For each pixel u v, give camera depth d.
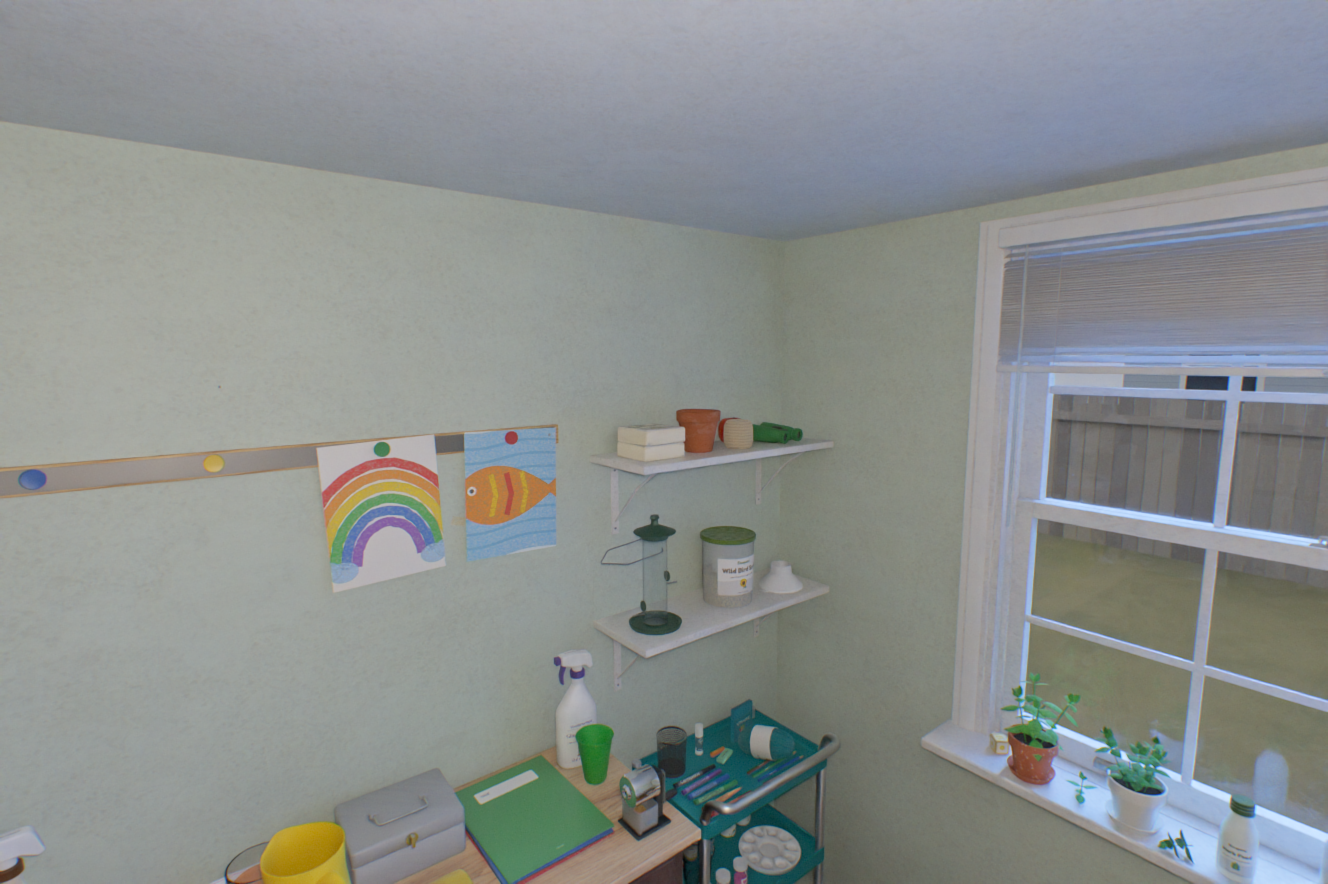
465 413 1.376
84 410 1.001
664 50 0.713
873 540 1.777
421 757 1.393
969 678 1.578
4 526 0.959
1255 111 0.904
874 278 1.704
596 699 1.667
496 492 1.423
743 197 1.383
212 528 1.118
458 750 1.444
